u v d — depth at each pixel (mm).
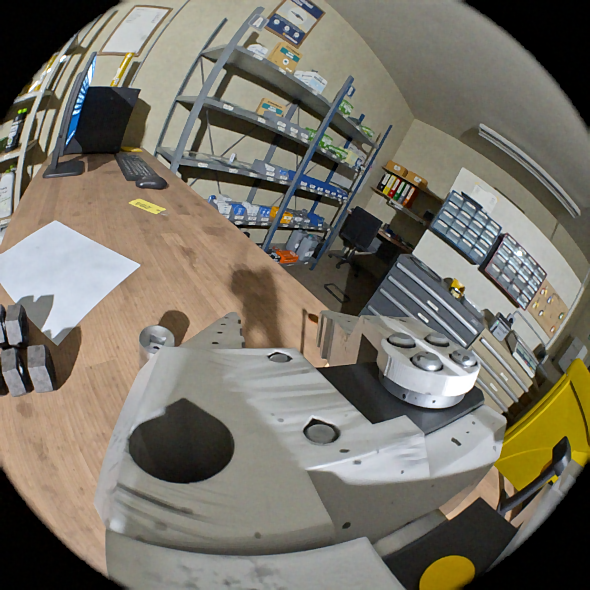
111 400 187
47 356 149
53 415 127
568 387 545
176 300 350
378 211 3749
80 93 273
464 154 2629
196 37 744
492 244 1279
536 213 2061
